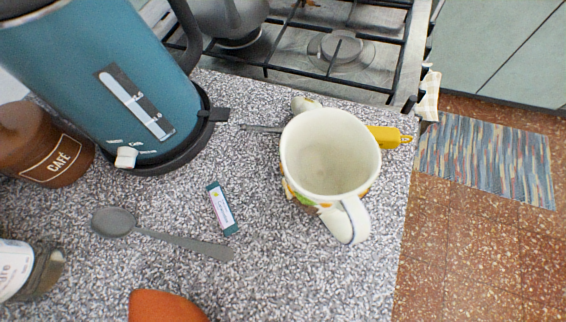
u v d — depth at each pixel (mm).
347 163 283
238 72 472
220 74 426
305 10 562
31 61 191
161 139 301
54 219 324
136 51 233
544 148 1260
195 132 342
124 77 231
